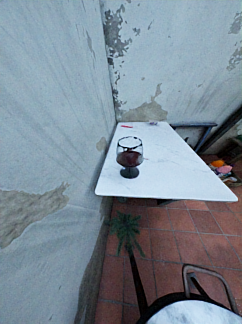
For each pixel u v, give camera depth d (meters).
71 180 0.274
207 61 0.639
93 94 0.425
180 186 0.375
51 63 0.200
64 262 0.250
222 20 0.508
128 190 0.372
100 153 0.537
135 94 0.837
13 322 0.140
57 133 0.219
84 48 0.338
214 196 0.336
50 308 0.207
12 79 0.135
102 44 0.544
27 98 0.155
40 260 0.182
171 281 0.561
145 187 0.379
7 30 0.129
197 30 0.539
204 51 0.603
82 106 0.330
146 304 0.280
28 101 0.156
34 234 0.170
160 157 0.526
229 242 0.683
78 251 0.318
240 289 0.529
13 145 0.137
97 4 0.458
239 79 0.708
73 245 0.289
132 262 0.484
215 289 0.533
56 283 0.223
